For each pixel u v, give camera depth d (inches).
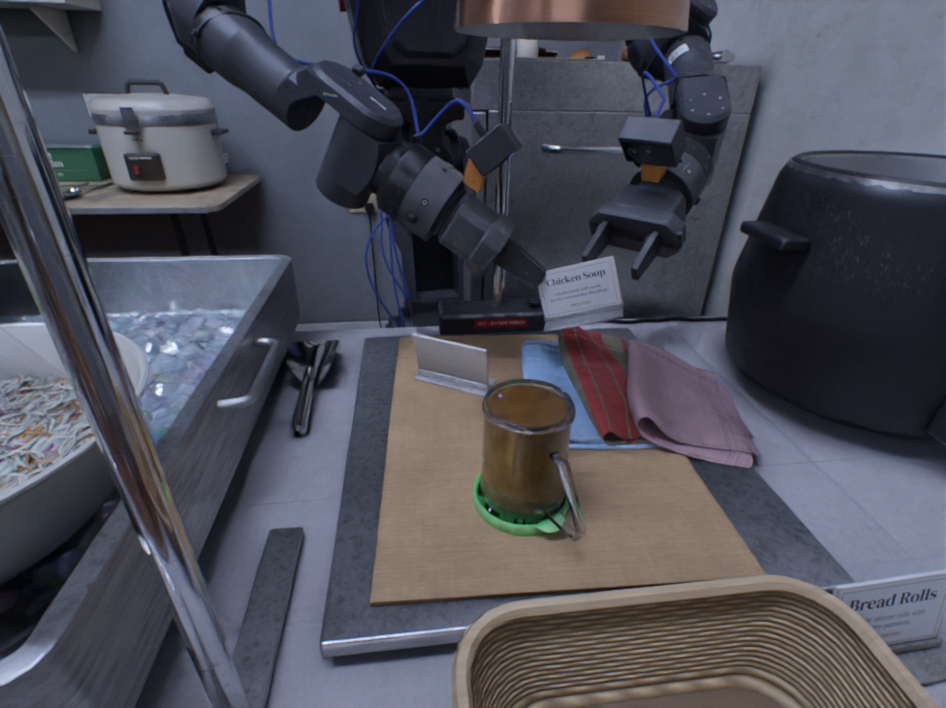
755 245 24.32
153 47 70.94
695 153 25.74
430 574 14.98
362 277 90.61
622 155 56.91
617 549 15.91
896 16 40.88
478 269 22.35
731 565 15.47
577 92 53.23
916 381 19.70
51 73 70.87
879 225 19.00
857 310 19.89
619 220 25.38
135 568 11.68
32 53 69.55
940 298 18.40
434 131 34.82
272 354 19.81
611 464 19.43
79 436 14.11
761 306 23.31
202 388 16.44
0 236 79.94
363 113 20.86
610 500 17.76
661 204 24.90
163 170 63.15
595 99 53.78
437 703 12.86
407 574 14.96
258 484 19.59
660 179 25.63
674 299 66.63
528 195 57.71
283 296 26.08
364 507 17.49
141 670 11.74
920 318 18.81
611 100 54.03
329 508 18.57
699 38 30.97
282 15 71.07
